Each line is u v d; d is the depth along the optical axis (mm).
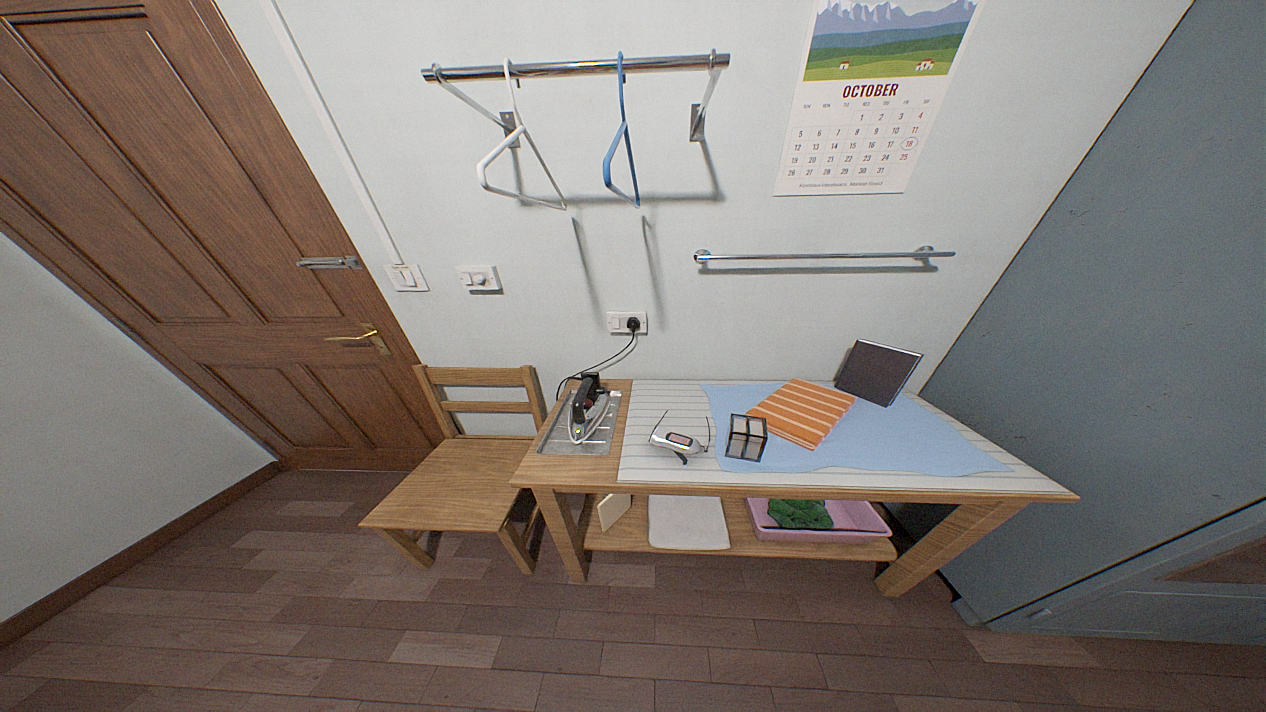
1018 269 747
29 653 855
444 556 1094
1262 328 446
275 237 827
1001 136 628
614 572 1031
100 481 1022
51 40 610
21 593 896
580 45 577
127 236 845
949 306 852
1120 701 731
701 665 806
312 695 766
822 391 853
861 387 865
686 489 602
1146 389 551
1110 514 595
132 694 774
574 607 936
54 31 606
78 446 983
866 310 870
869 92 594
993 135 627
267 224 807
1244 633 722
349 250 831
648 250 799
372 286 893
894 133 630
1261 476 447
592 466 656
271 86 635
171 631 897
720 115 629
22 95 670
